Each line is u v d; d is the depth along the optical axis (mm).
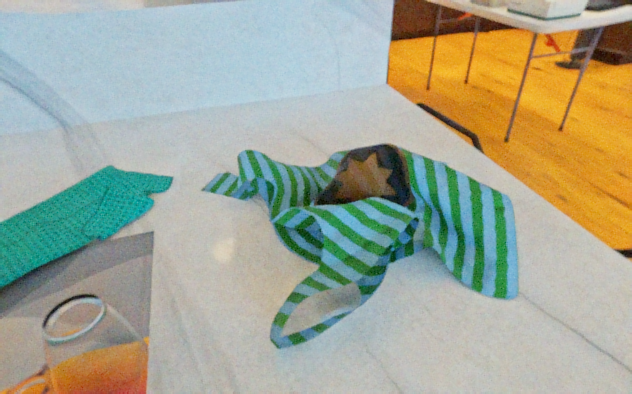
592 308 433
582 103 3020
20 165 714
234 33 849
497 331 411
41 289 469
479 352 392
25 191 644
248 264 496
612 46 3649
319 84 973
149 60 826
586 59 2372
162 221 572
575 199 2018
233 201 609
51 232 534
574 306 435
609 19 2129
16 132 823
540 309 433
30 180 671
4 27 730
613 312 428
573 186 2114
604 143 2496
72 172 690
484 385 364
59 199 605
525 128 2691
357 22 919
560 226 546
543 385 364
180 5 790
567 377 370
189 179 664
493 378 370
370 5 907
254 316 432
